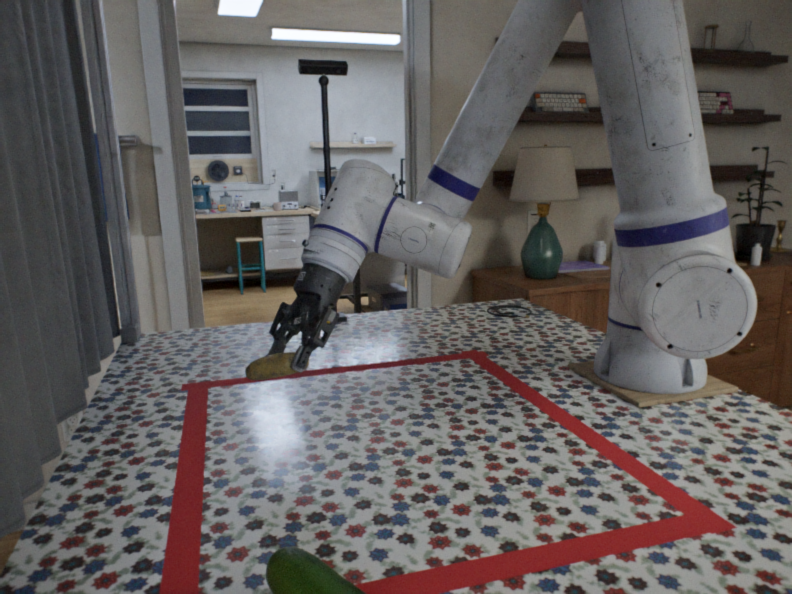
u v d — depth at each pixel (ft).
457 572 2.005
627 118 2.746
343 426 3.145
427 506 2.396
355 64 20.958
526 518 2.302
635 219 2.837
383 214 3.087
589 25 2.787
